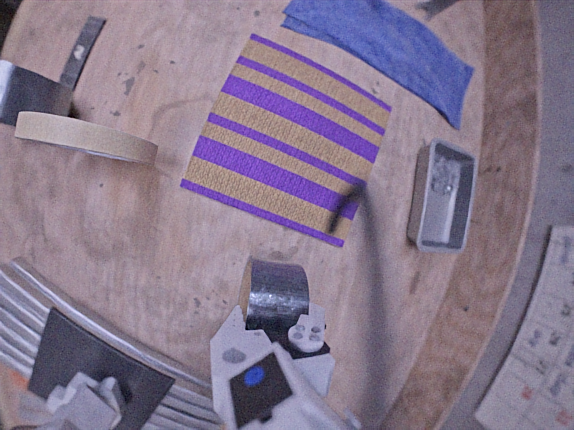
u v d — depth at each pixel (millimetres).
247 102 222
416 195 273
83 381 165
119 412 171
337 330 284
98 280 209
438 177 282
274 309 163
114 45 181
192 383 229
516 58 237
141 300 223
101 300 212
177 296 233
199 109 215
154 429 203
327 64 237
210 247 235
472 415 214
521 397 166
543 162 214
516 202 238
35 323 159
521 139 236
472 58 290
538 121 212
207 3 197
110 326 213
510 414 169
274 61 221
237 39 212
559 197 190
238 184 231
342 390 305
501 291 233
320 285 269
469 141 303
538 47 204
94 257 206
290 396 62
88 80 180
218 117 217
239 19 208
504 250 244
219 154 223
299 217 249
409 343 324
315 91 236
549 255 190
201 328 243
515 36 234
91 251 204
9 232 174
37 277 181
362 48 241
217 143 221
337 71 241
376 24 242
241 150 227
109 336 203
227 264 241
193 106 213
